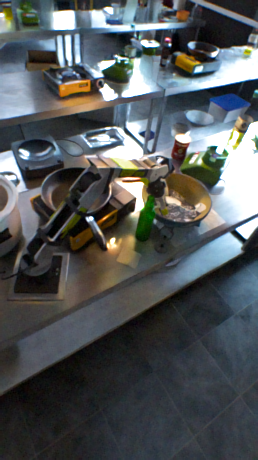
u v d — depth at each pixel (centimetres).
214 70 229.9
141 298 155.1
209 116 291.5
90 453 124.5
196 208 114.4
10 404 133.2
